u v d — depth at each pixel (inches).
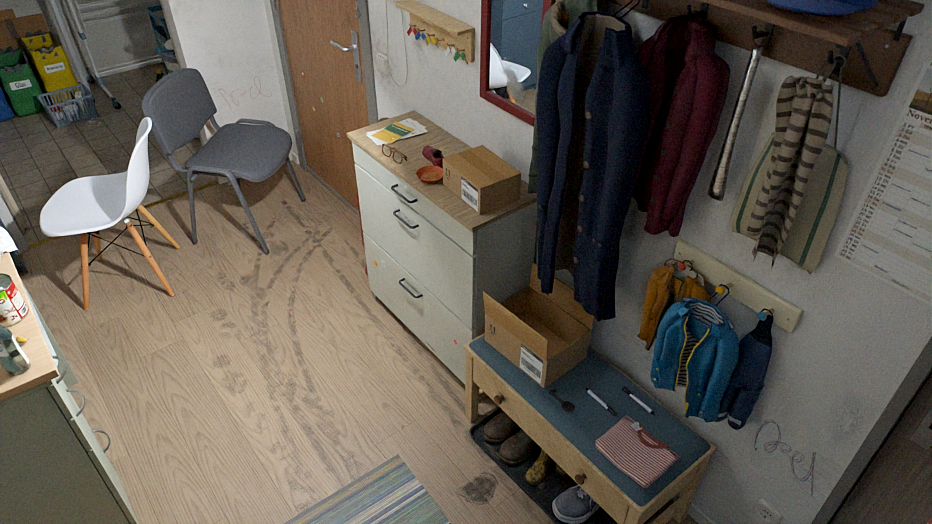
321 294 128.57
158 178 160.40
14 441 69.86
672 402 87.25
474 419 105.30
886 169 53.95
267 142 137.41
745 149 63.76
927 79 49.25
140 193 116.72
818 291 63.57
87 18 195.05
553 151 74.22
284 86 153.02
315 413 106.67
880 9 46.39
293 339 119.28
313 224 146.24
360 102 125.51
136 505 94.27
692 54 59.47
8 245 84.39
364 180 107.24
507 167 88.46
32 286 130.06
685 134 63.84
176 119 130.52
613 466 79.02
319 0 122.36
